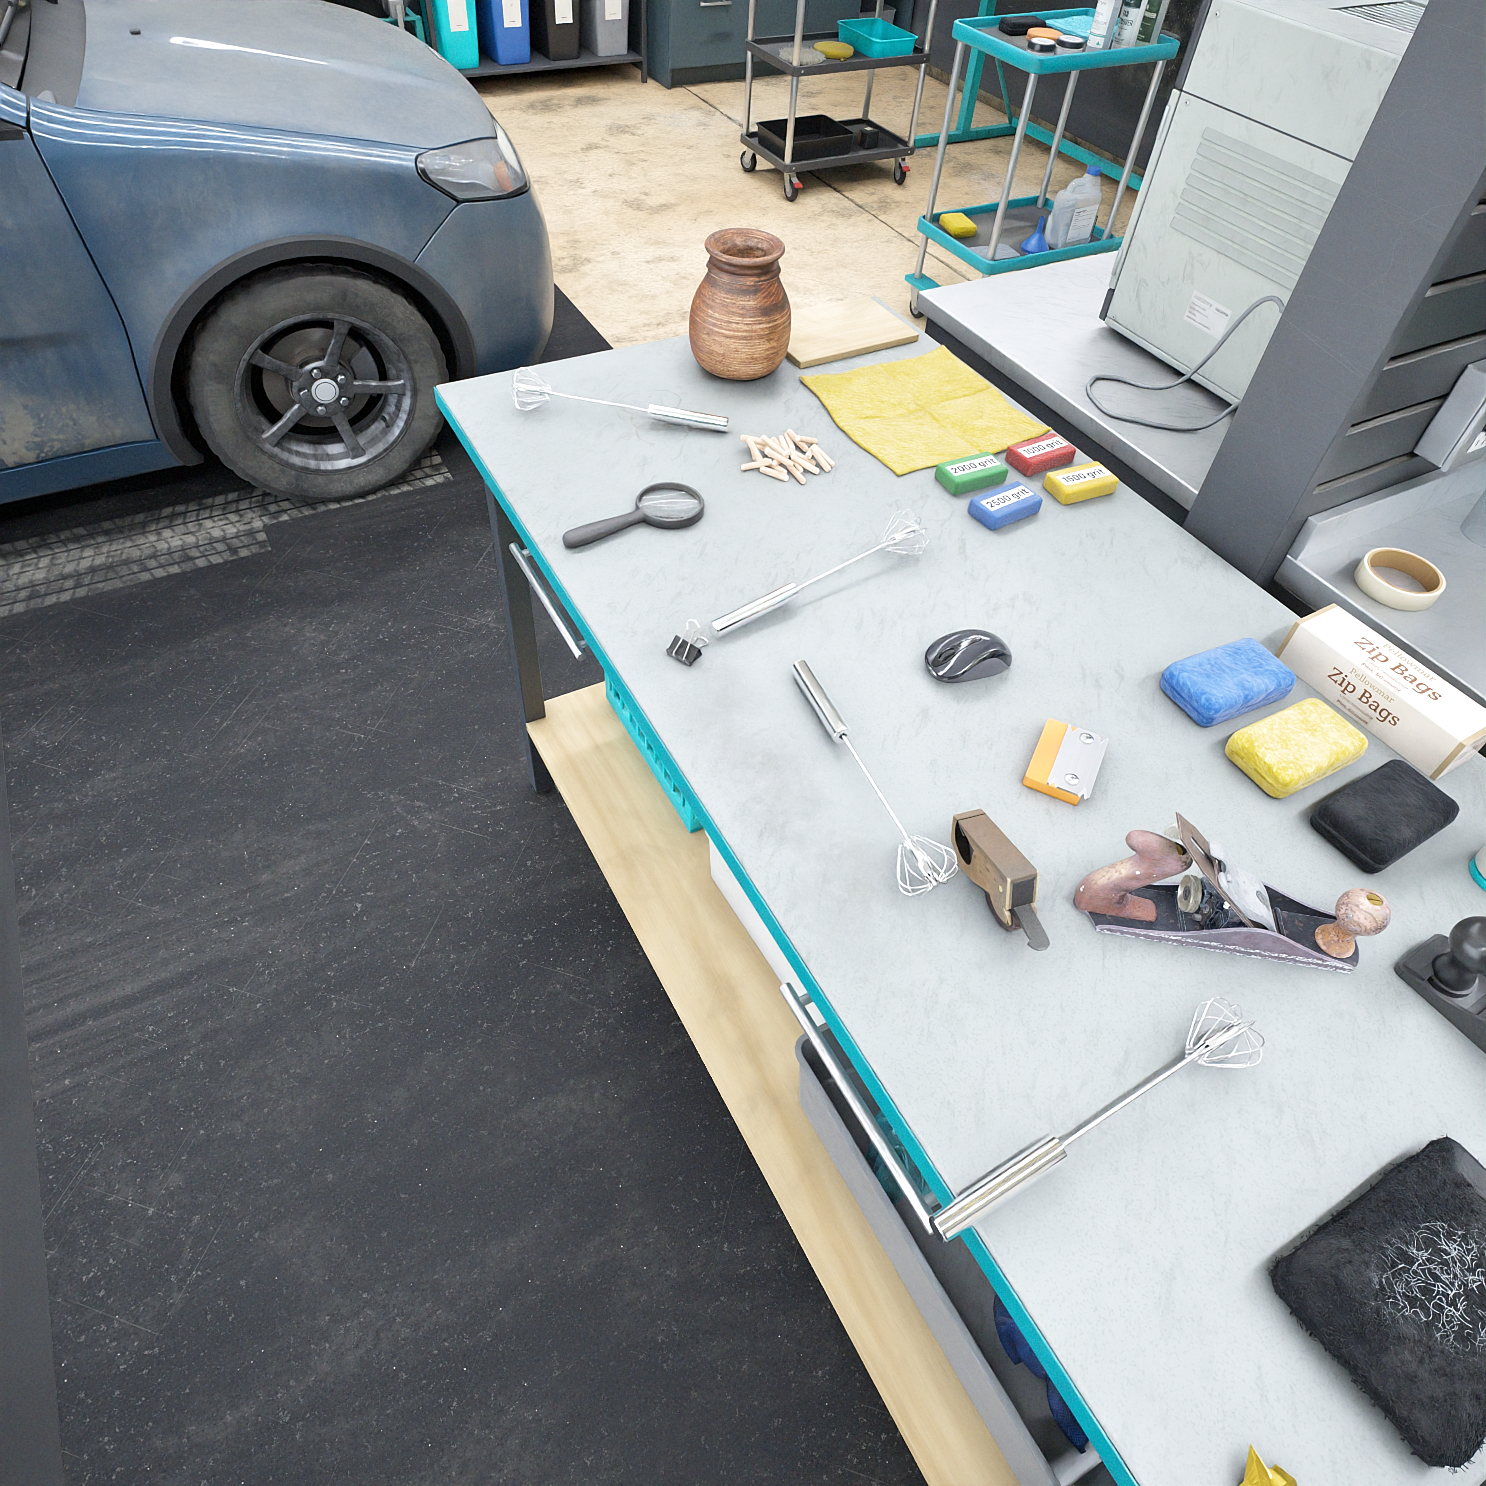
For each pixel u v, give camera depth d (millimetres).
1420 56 893
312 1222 1474
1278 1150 744
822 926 851
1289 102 1224
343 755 2069
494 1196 1511
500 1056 1658
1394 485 1228
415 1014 1699
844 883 881
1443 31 872
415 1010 1704
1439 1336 637
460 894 1862
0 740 2047
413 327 2409
